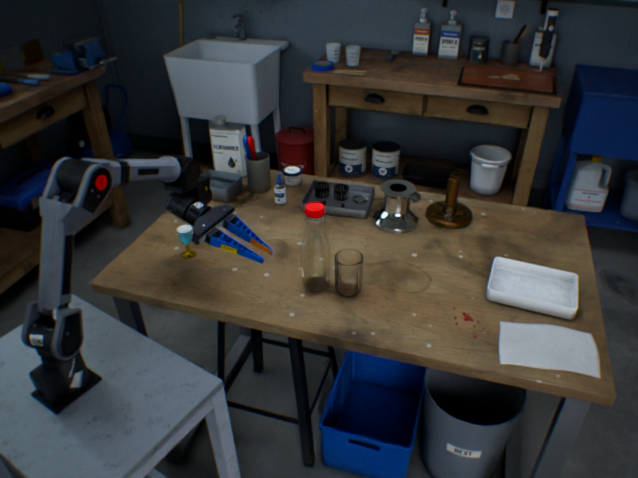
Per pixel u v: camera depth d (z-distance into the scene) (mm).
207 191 1224
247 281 1274
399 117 3084
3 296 2428
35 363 1015
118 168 938
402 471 1620
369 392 1980
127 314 1347
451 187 1455
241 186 1632
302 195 1625
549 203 3012
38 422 902
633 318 2329
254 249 1385
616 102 2242
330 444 1649
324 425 1661
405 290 1249
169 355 1037
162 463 1732
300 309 1191
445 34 2663
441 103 2468
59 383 922
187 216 1142
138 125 3667
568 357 1071
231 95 2770
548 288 1252
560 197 2566
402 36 2825
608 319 2323
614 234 2895
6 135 2082
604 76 2444
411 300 1219
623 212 2639
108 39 3356
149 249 1382
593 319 1167
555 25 2580
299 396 1581
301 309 1191
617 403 1942
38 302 879
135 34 3281
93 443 870
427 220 1508
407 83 2406
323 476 1700
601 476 1697
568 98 2682
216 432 1041
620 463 1736
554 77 2490
